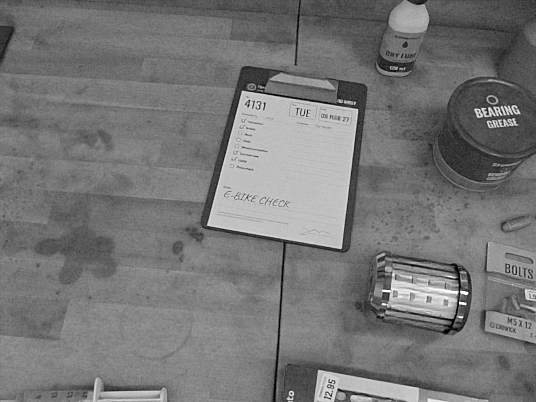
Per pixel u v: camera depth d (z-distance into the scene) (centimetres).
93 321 54.5
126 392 49.9
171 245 58.7
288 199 61.3
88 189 61.8
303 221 60.0
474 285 57.2
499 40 74.7
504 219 61.1
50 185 62.0
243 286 56.6
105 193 61.6
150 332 54.1
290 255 58.4
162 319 54.7
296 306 55.7
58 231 59.2
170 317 54.9
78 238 58.9
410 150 65.4
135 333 54.0
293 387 49.7
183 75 70.3
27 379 51.6
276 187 62.0
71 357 52.7
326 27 75.1
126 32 73.9
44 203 60.9
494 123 57.2
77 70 70.4
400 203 61.8
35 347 53.1
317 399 49.2
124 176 62.8
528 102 58.7
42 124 66.1
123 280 56.7
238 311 55.3
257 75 70.2
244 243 59.0
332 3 73.7
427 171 64.0
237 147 64.6
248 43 73.3
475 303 56.2
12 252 57.9
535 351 53.8
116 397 49.7
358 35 74.5
